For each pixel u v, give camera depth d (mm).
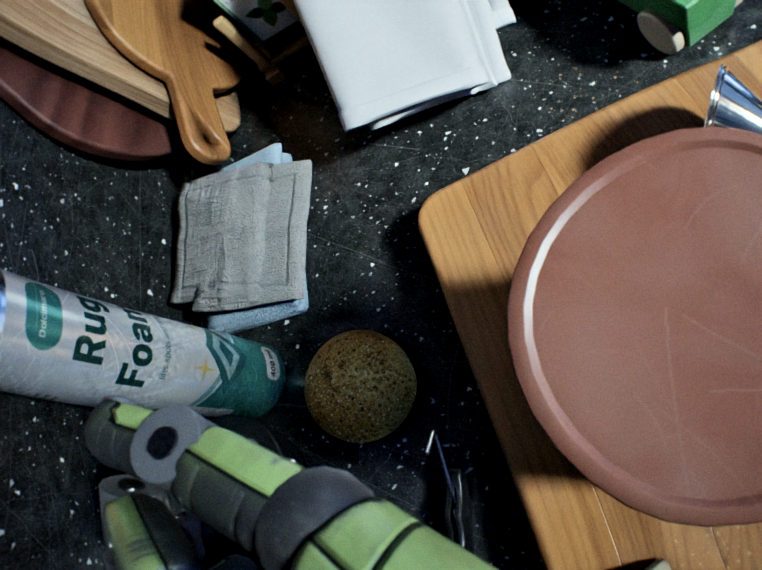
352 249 370
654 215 134
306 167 368
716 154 130
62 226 328
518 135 338
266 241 355
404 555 70
